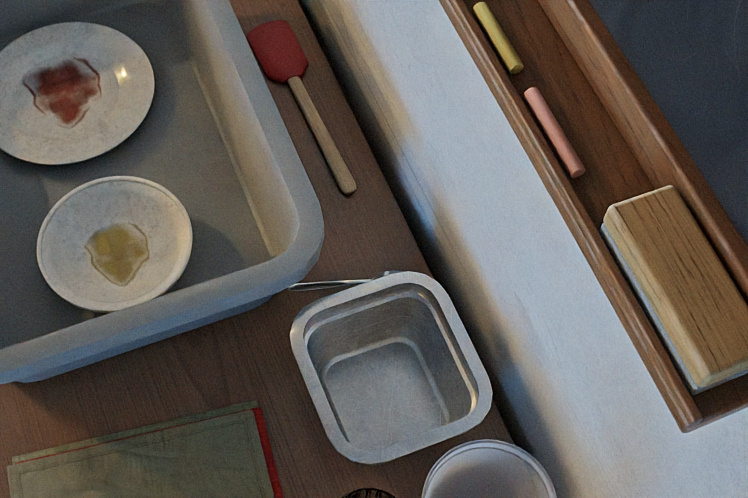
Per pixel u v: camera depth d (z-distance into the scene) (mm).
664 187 595
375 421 1085
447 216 1107
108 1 1318
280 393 1098
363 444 1073
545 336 947
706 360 545
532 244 904
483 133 928
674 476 780
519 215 911
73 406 1080
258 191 1166
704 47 549
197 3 1210
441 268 1191
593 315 829
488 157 936
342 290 1157
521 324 997
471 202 1020
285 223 1099
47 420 1072
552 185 629
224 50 1151
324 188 1218
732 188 568
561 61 672
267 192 1133
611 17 631
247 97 1115
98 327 982
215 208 1194
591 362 864
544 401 1006
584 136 645
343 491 1052
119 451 1057
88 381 1094
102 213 1162
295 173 1072
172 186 1205
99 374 1098
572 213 614
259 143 1114
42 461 1048
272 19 1333
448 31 927
